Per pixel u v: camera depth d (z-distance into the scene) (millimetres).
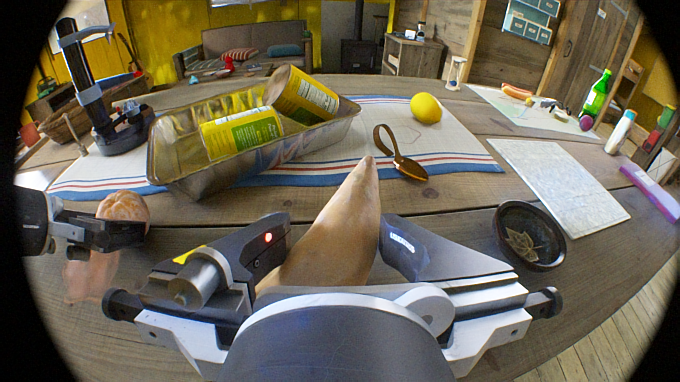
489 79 1624
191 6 2300
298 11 2675
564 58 1445
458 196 300
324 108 351
